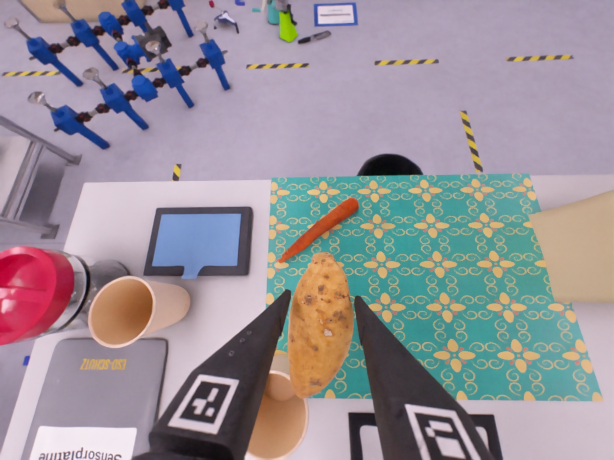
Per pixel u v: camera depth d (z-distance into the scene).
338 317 0.142
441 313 0.304
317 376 0.136
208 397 0.077
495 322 0.299
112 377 0.285
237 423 0.071
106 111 1.273
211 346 0.301
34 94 1.109
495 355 0.288
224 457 0.067
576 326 0.294
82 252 0.345
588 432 0.263
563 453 0.258
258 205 0.358
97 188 0.376
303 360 0.138
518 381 0.279
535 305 0.303
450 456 0.062
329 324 0.140
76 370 0.289
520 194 0.350
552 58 1.592
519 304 0.304
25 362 1.126
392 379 0.086
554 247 0.309
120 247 0.345
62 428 0.268
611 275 0.252
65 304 0.230
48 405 0.278
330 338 0.137
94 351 0.297
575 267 0.286
